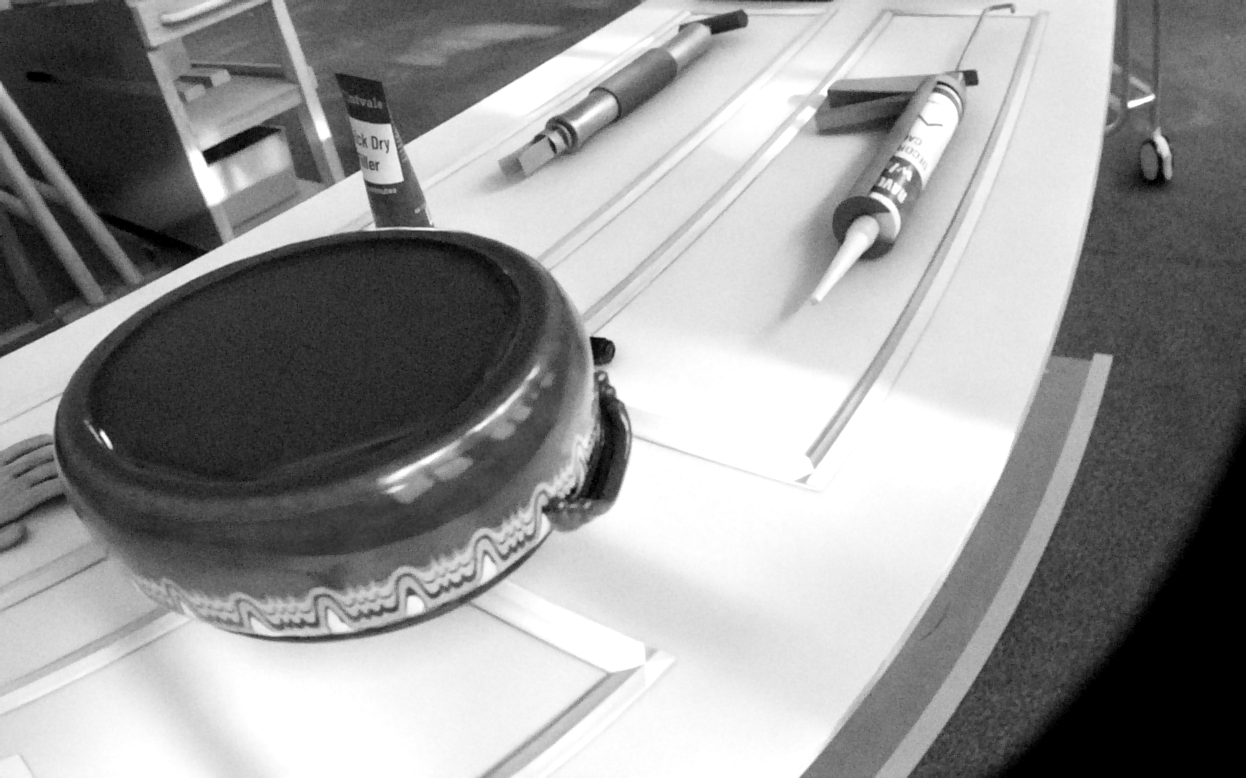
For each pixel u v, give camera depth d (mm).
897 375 394
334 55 4602
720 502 379
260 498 305
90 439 376
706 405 460
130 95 2499
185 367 420
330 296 445
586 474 344
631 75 917
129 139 2643
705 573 336
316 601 301
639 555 369
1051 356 947
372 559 293
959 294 426
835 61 840
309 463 319
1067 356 919
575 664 315
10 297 2842
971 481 288
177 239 2693
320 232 901
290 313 441
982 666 521
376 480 298
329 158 2590
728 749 223
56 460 386
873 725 554
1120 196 1150
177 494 321
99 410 402
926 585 247
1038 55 634
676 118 867
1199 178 983
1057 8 695
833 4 997
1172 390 657
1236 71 1120
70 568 499
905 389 381
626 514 403
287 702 350
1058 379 891
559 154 866
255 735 332
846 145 671
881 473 334
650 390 497
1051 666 430
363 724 322
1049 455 770
